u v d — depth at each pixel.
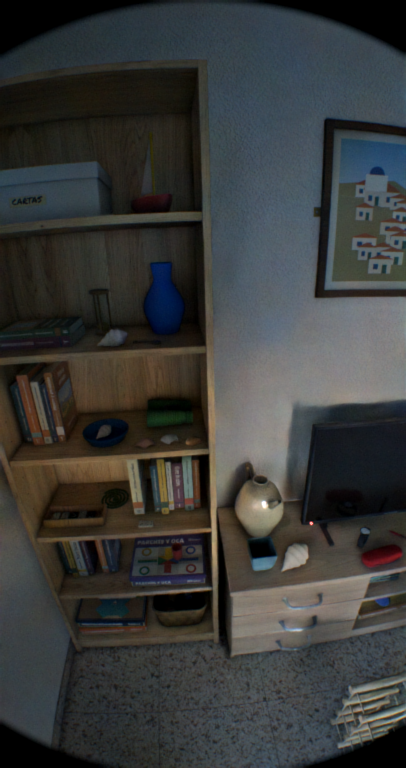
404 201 0.993
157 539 1.345
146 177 0.795
